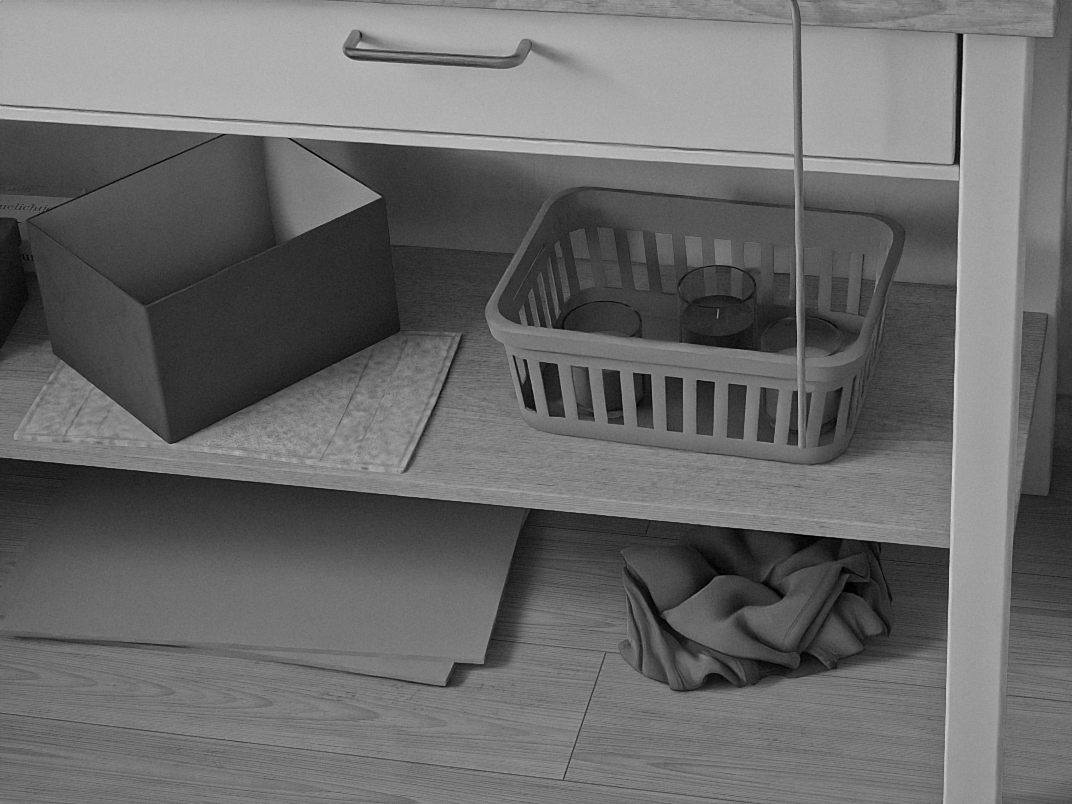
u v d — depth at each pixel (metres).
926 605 2.801
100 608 2.856
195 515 2.978
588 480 2.617
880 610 2.749
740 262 2.781
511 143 2.184
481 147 2.193
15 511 3.040
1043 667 2.711
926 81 2.058
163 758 2.688
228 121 2.239
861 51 2.057
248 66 2.198
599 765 2.637
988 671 2.378
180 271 2.916
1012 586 2.817
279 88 2.203
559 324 2.809
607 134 2.154
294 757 2.676
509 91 2.152
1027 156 2.099
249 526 2.955
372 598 2.839
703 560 2.820
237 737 2.706
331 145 3.001
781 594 2.781
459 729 2.694
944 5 1.983
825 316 2.783
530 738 2.676
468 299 2.894
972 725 2.418
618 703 2.709
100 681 2.790
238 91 2.214
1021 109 2.051
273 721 2.722
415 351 2.812
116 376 2.738
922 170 2.108
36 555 2.949
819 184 2.880
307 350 2.768
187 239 2.903
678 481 2.606
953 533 2.299
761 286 2.788
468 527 2.927
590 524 2.950
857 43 2.054
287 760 2.673
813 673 2.724
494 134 2.179
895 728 2.652
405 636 2.785
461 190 2.995
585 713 2.700
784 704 2.691
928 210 2.867
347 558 2.897
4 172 3.133
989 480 2.258
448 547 2.901
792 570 2.783
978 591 2.329
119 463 2.713
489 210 3.001
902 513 2.542
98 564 2.918
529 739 2.675
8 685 2.795
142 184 2.833
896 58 2.053
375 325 2.815
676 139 2.141
